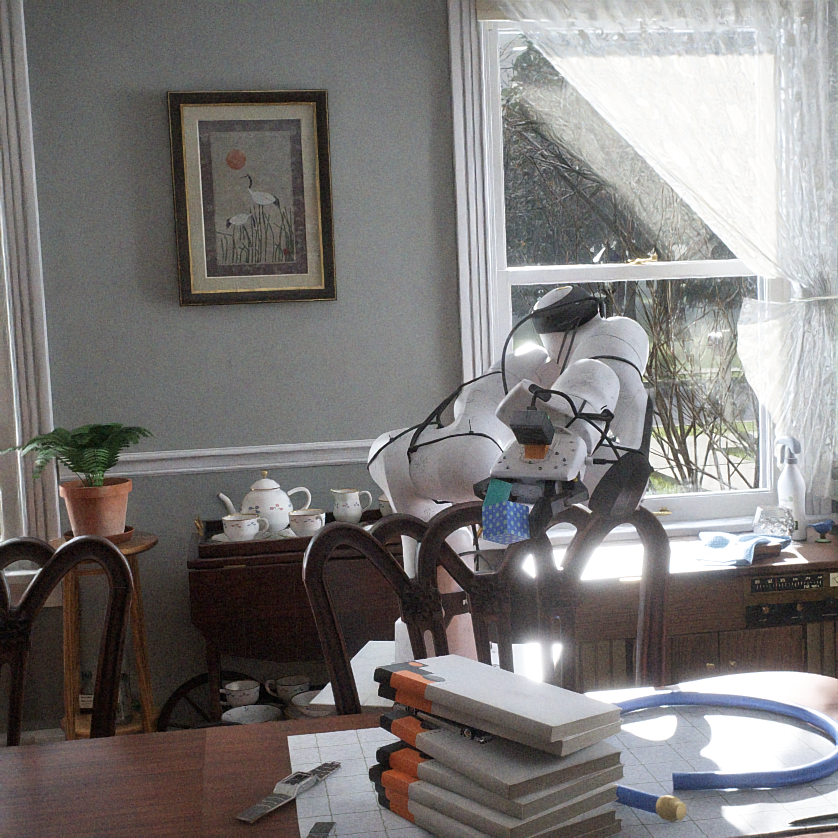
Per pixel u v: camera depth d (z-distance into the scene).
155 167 3.285
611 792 1.199
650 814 1.241
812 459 3.501
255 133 3.300
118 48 3.245
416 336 3.431
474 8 3.363
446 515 1.766
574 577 1.770
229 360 3.358
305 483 3.419
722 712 1.531
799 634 3.153
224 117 3.281
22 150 3.209
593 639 3.070
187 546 3.384
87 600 3.355
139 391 3.328
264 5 3.292
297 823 1.262
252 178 3.310
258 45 3.298
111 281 3.292
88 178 3.261
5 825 1.289
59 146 3.243
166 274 3.313
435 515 1.783
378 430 3.437
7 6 3.179
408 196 3.394
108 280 3.291
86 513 2.975
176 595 3.391
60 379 3.294
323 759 1.426
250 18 3.289
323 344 3.393
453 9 3.345
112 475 3.326
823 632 3.165
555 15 3.284
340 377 3.408
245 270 3.331
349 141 3.356
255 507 3.108
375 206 3.382
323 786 1.346
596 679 3.082
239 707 3.129
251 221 3.321
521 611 3.282
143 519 3.359
